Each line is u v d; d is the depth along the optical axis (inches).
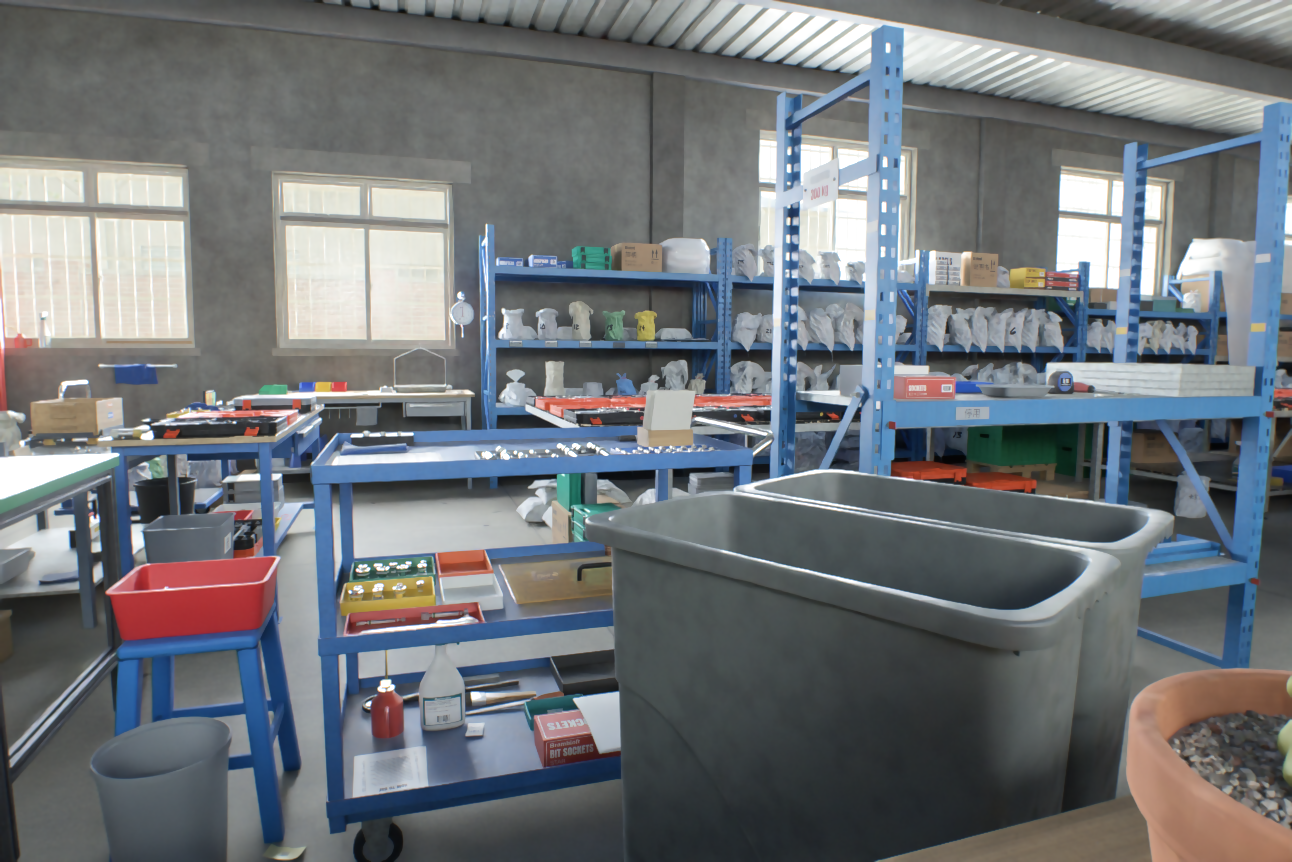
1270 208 82.08
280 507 167.78
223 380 230.56
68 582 113.98
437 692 69.01
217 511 155.49
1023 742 23.28
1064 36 232.69
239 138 225.75
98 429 136.09
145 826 52.50
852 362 299.72
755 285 277.51
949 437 284.46
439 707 69.16
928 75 283.29
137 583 65.84
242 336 231.11
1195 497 191.24
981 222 310.01
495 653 104.46
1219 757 10.73
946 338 298.92
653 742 33.14
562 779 61.81
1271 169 81.80
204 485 198.41
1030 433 246.66
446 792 58.87
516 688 78.64
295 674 96.66
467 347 252.73
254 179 228.10
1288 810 9.38
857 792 25.62
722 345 252.68
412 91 239.87
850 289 290.15
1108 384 88.68
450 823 66.15
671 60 261.46
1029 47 228.91
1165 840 9.48
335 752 56.09
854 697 25.41
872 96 66.13
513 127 250.75
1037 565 29.76
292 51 227.99
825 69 279.05
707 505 39.88
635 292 269.19
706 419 81.44
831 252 260.97
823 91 280.72
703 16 236.92
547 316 235.45
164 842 53.14
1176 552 87.39
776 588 26.70
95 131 213.80
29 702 87.05
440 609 63.17
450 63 242.65
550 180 256.20
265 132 227.82
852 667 25.37
